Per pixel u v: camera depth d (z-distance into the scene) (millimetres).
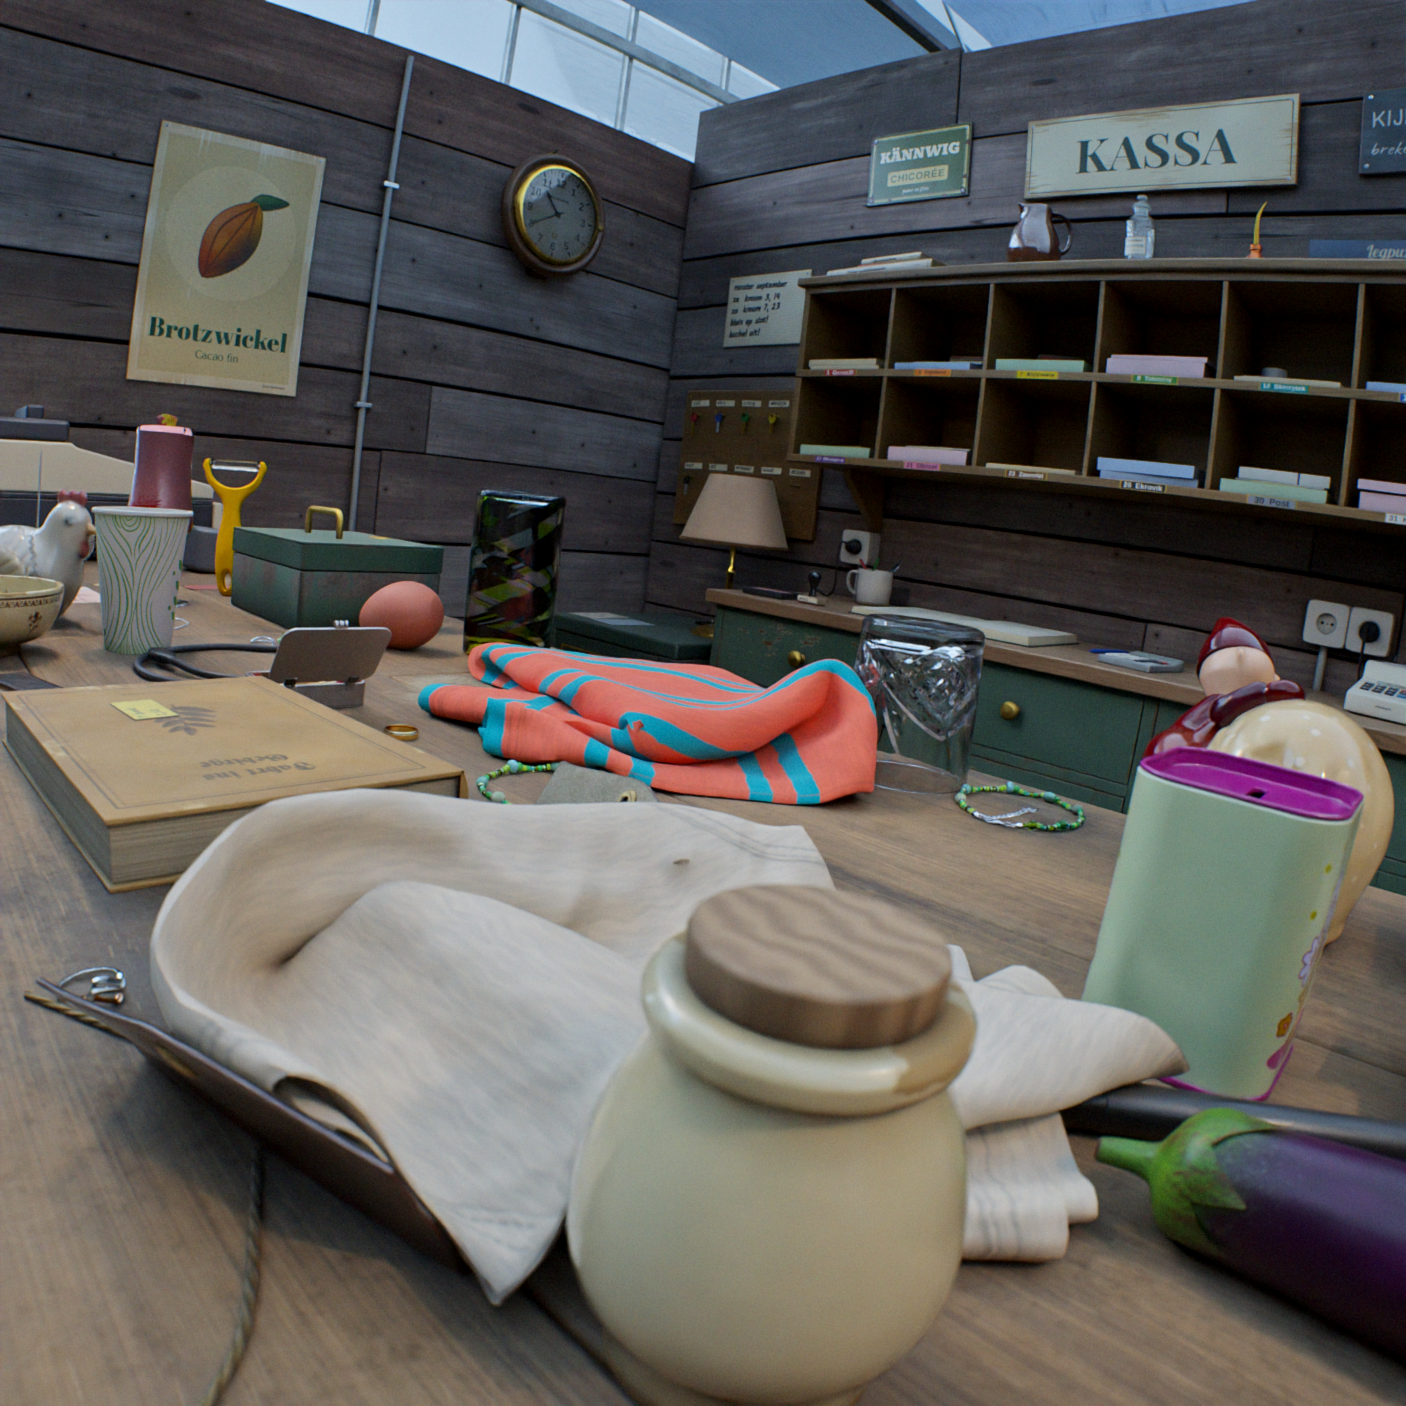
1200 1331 149
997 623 1877
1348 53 1426
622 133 2523
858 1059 113
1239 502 1465
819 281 2071
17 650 616
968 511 2144
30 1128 171
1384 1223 138
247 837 206
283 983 220
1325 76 1462
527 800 449
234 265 1888
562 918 255
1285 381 1391
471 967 197
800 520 2477
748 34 3104
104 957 248
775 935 130
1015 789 551
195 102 1732
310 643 534
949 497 2179
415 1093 184
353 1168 144
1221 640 417
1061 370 1694
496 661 682
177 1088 197
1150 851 248
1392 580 1482
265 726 420
